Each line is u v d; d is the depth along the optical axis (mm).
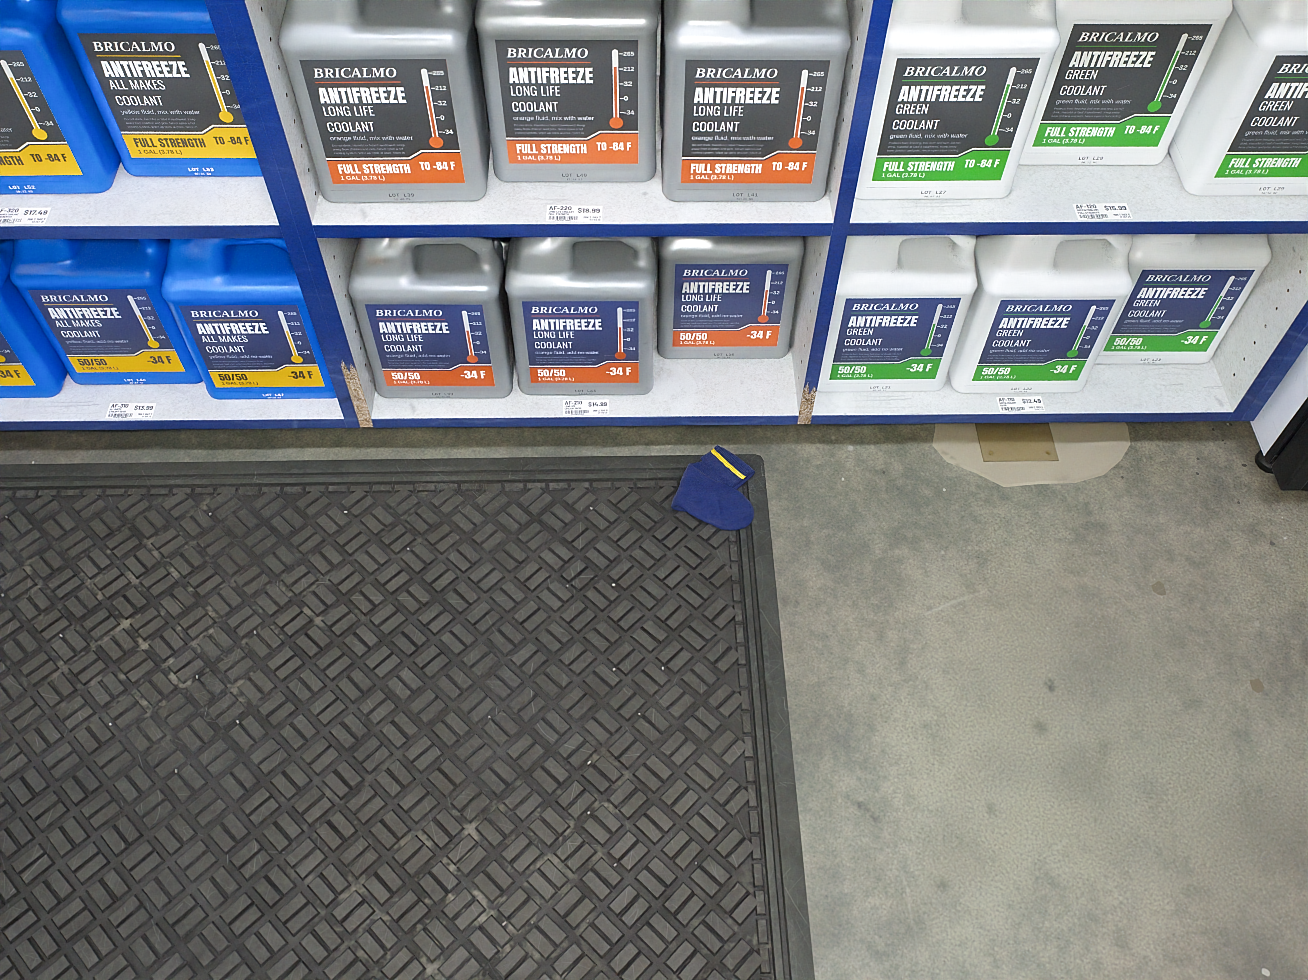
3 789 1379
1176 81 1250
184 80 1209
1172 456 1689
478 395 1564
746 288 1504
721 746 1417
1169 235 1447
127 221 1274
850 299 1437
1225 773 1411
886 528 1611
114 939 1282
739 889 1318
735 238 1458
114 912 1295
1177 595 1554
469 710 1441
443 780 1388
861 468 1670
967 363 1539
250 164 1300
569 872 1330
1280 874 1341
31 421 1544
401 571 1557
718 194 1289
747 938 1290
